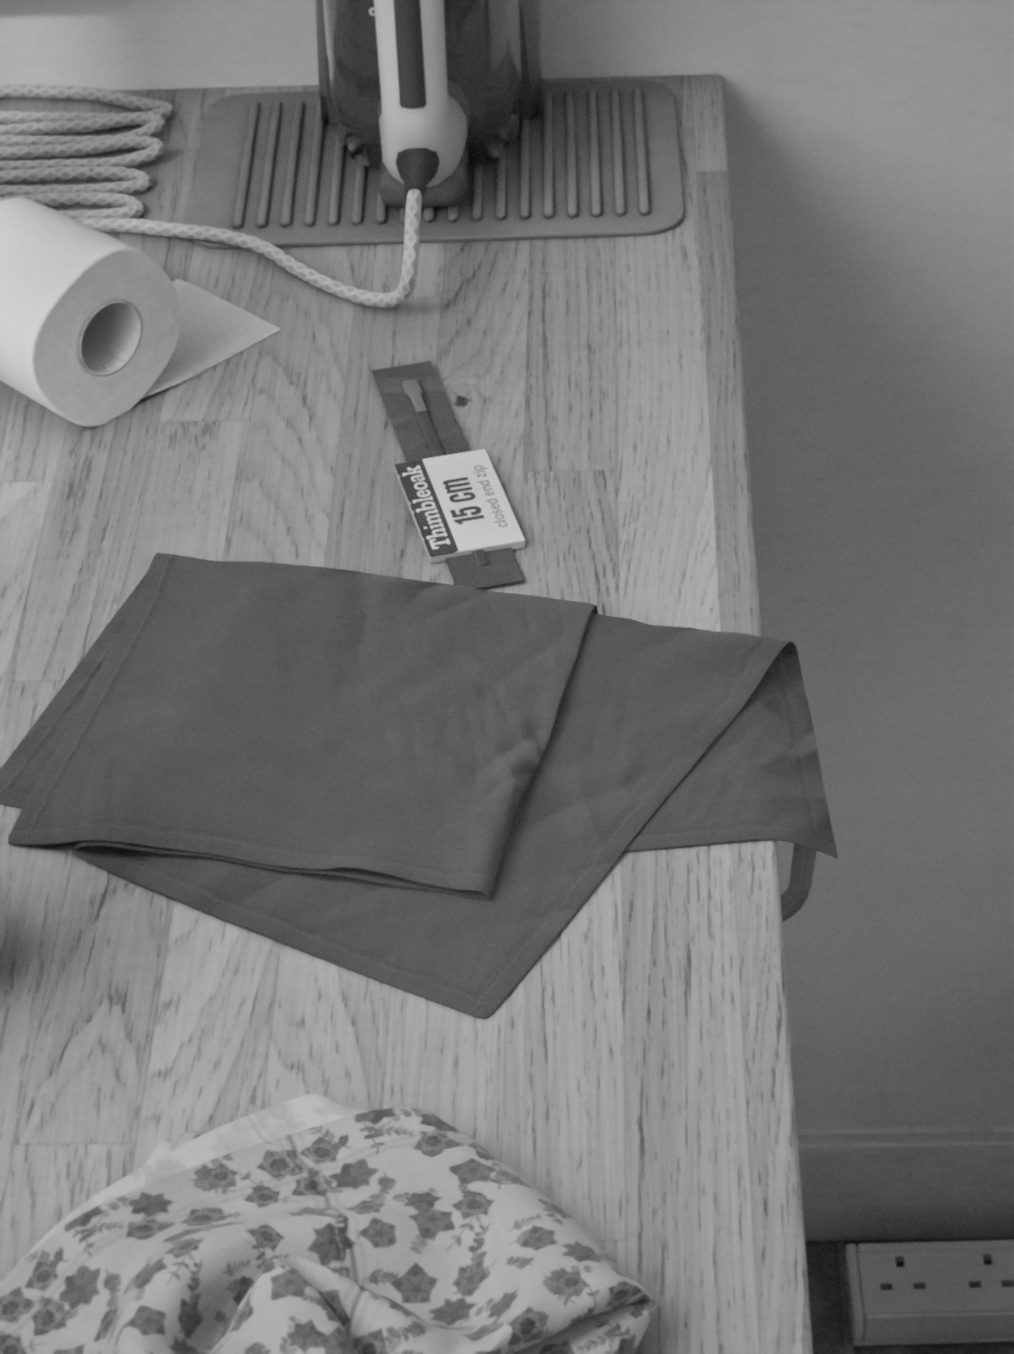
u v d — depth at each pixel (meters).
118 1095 1.120
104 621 1.346
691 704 1.281
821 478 1.885
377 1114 1.088
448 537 1.378
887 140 1.751
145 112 1.690
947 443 1.869
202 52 1.727
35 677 1.317
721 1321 1.027
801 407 1.856
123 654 1.323
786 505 1.897
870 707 1.987
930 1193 2.224
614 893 1.195
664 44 1.719
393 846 1.212
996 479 1.883
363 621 1.317
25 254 1.439
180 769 1.245
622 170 1.633
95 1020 1.151
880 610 1.942
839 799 2.032
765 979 1.155
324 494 1.416
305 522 1.399
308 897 1.196
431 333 1.522
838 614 1.945
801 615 1.946
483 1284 1.023
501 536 1.377
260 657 1.302
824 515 1.901
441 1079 1.120
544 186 1.622
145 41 1.724
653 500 1.402
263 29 1.718
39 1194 1.084
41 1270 1.044
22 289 1.429
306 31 1.718
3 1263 1.059
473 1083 1.118
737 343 1.505
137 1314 0.991
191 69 1.733
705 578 1.354
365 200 1.623
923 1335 2.171
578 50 1.722
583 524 1.390
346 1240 1.033
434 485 1.410
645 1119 1.101
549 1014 1.144
